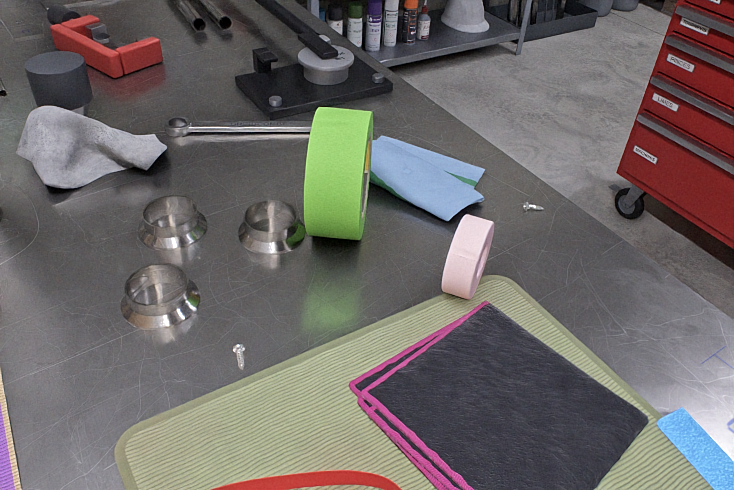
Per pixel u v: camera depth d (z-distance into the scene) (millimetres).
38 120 634
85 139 663
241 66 884
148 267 531
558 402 457
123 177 664
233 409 449
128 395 457
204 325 512
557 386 468
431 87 2881
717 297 1901
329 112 552
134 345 492
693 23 1703
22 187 641
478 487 403
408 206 652
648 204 2258
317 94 806
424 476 417
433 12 3286
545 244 617
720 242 2110
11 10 980
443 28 3122
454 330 508
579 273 586
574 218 652
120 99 793
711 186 1806
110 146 650
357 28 2744
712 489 421
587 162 2455
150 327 503
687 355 516
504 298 551
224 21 996
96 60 837
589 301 558
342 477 402
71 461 415
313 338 508
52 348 485
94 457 418
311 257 583
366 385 468
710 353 519
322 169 526
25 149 660
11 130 723
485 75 3012
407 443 427
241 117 775
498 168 718
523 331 509
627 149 2037
